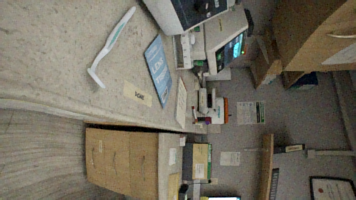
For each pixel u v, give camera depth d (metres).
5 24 0.072
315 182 1.077
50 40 0.094
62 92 0.111
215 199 1.211
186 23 0.316
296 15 0.491
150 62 0.291
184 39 0.448
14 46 0.074
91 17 0.140
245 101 1.441
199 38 0.574
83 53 0.136
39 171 0.672
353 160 1.054
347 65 0.608
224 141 1.411
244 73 1.498
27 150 0.630
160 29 0.359
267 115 1.361
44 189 0.688
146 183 0.870
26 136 0.629
